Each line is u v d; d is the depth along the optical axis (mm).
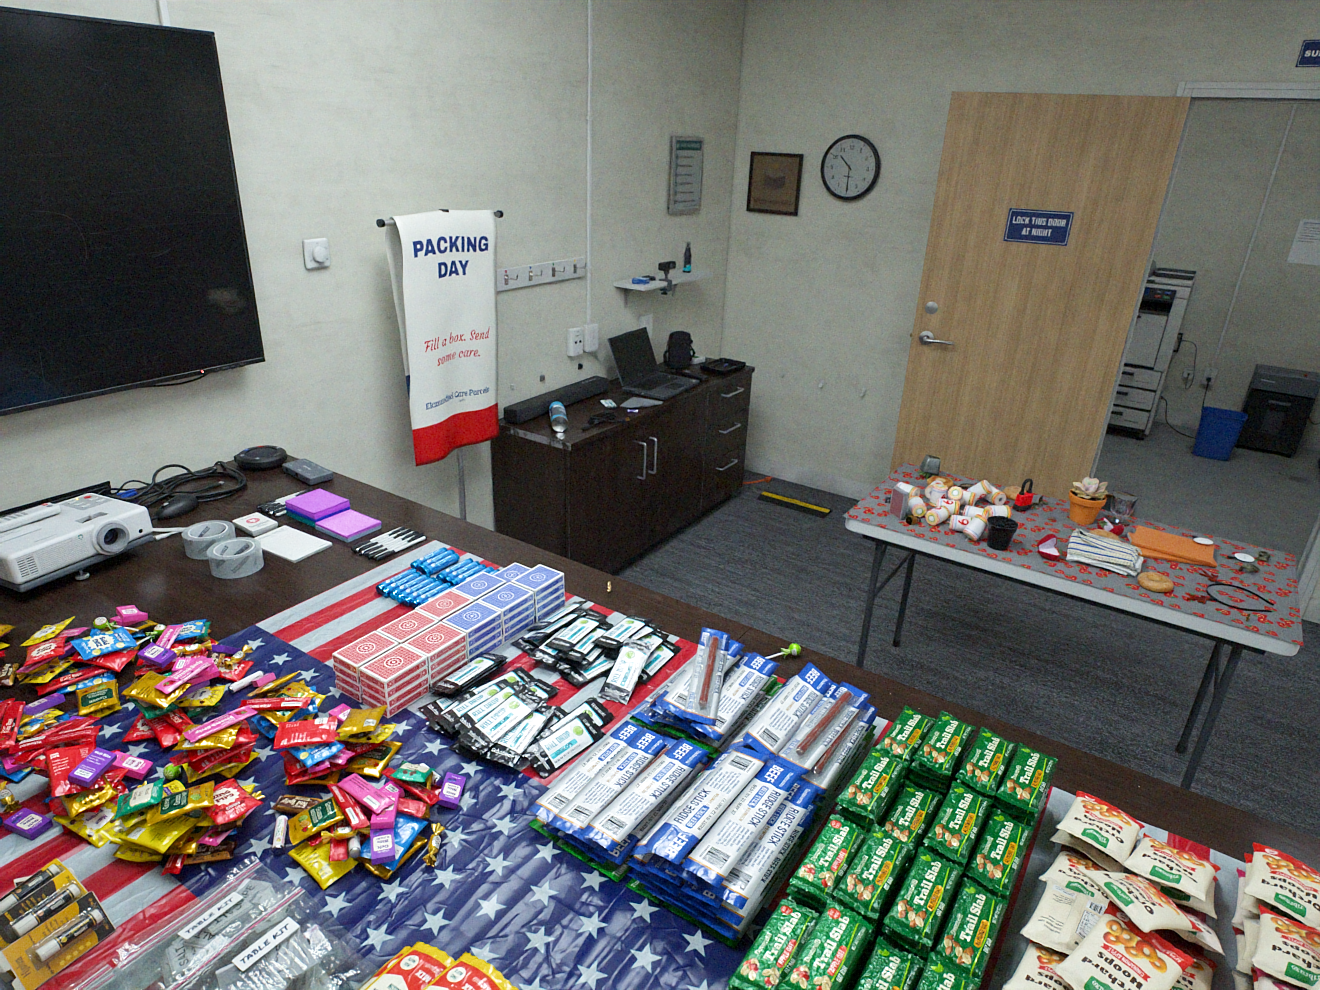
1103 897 1073
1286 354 5671
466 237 2768
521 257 3272
